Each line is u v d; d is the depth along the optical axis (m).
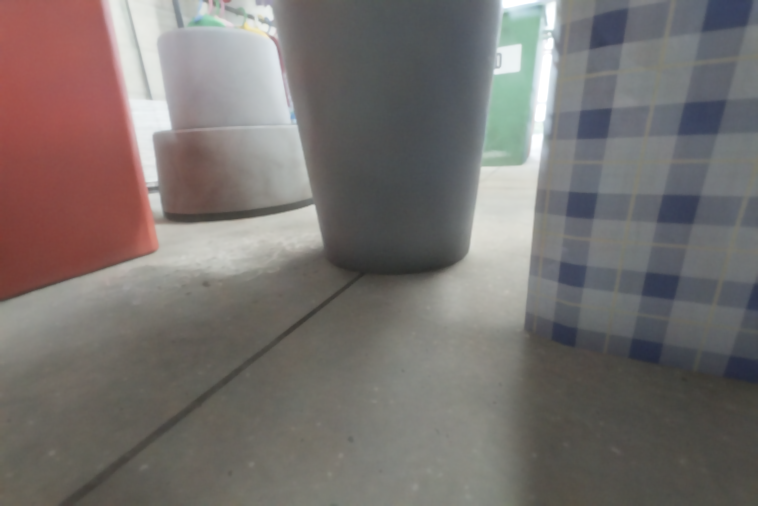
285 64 0.374
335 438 0.186
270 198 0.766
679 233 0.198
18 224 0.392
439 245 0.394
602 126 0.199
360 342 0.272
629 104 0.190
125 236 0.499
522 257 0.432
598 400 0.201
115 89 0.460
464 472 0.163
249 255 0.503
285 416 0.203
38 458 0.184
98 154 0.453
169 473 0.171
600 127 0.199
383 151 0.339
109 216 0.476
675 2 0.169
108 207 0.473
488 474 0.161
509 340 0.263
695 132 0.180
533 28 1.279
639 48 0.180
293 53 0.343
